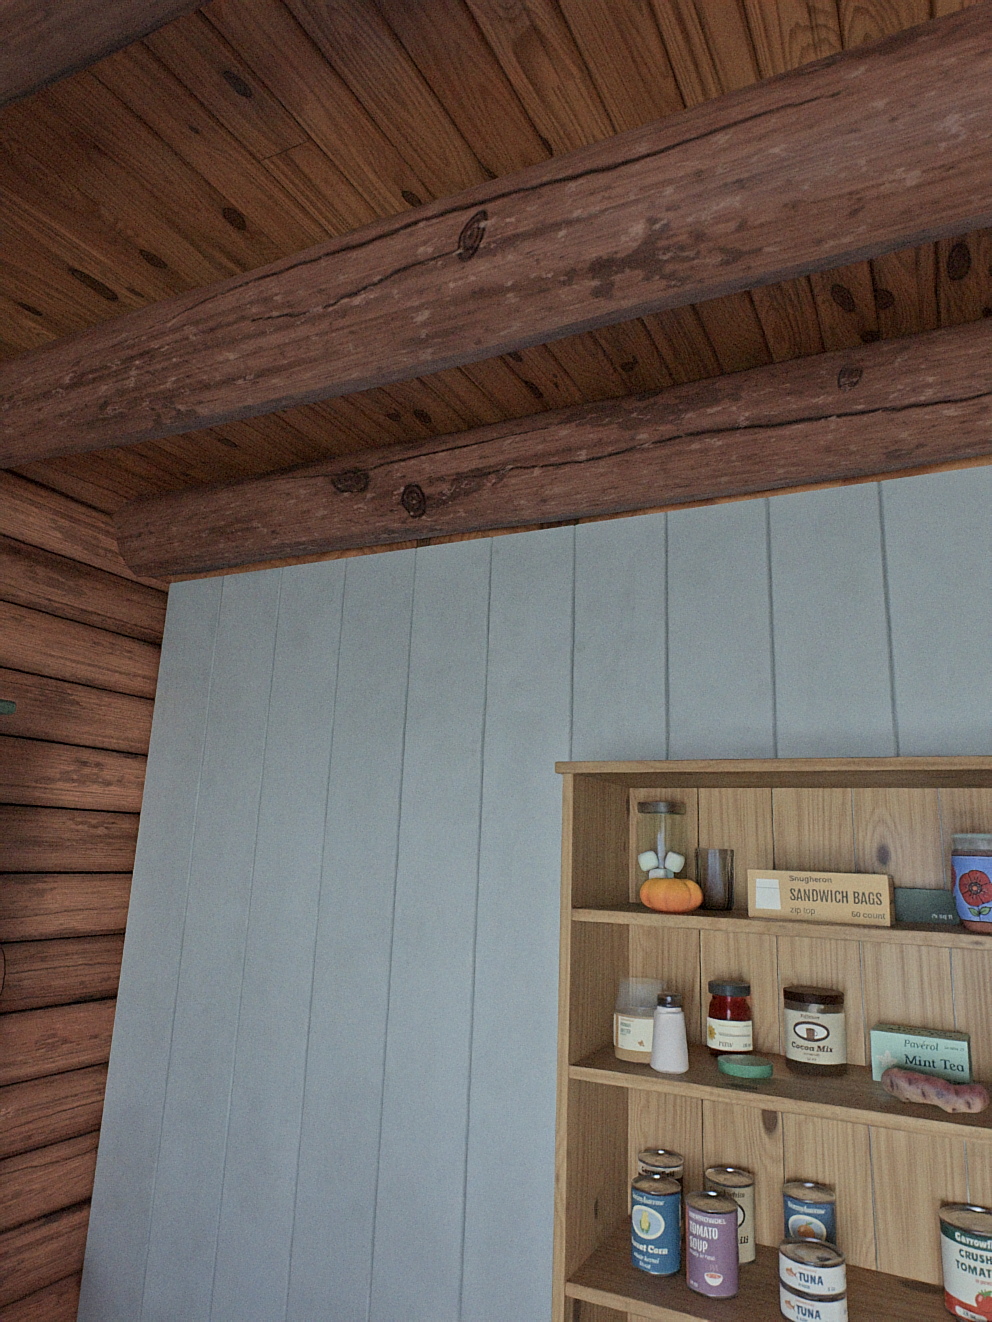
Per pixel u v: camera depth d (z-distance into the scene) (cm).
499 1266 159.4
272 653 216.6
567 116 109.7
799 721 156.4
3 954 192.4
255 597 223.3
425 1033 176.0
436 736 189.9
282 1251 179.9
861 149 91.8
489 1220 162.1
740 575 167.1
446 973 176.8
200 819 215.4
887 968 140.8
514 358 163.7
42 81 85.2
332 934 191.0
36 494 206.5
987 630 145.9
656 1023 131.5
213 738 219.3
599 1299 123.2
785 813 152.9
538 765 177.5
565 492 173.1
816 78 94.0
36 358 152.8
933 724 146.5
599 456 167.0
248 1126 190.1
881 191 93.3
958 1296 119.2
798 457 153.5
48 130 114.9
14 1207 189.5
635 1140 152.4
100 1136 208.0
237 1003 198.4
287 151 116.9
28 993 196.1
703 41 99.0
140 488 230.9
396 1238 169.4
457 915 178.4
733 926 125.9
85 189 125.1
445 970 177.0
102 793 216.1
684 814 160.8
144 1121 203.1
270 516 203.3
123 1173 202.6
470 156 116.8
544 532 188.8
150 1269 193.5
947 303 143.1
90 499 221.1
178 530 215.5
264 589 222.4
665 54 101.2
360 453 196.1
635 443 163.7
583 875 142.6
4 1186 188.0
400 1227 169.5
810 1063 131.9
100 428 152.5
